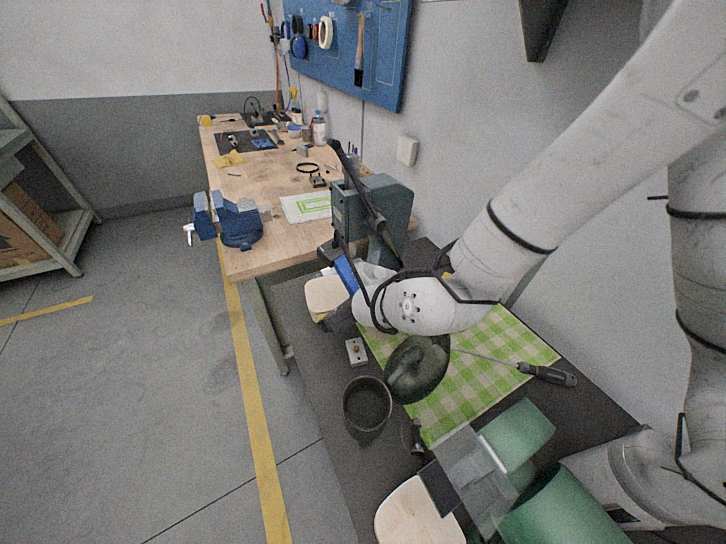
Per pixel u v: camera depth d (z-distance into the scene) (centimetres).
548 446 49.0
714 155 18.1
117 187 219.4
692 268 20.1
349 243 63.7
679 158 19.6
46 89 169.9
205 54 194.9
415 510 37.4
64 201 208.8
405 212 63.5
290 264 85.2
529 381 58.2
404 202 61.1
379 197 56.4
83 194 211.7
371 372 58.3
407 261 87.1
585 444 49.5
